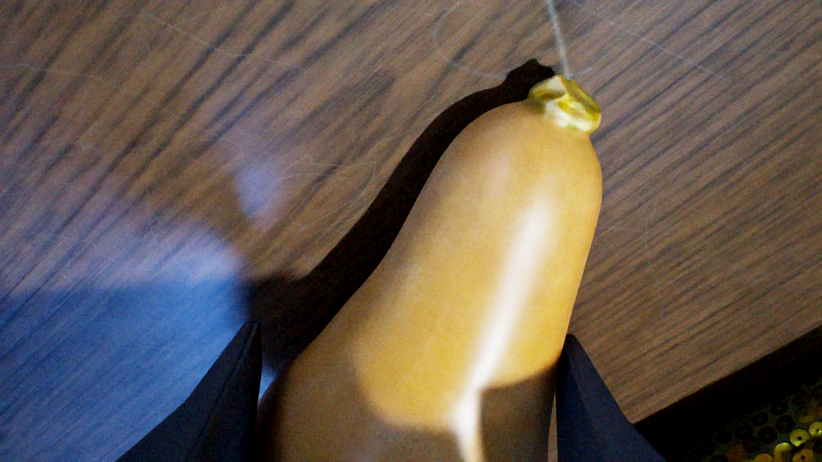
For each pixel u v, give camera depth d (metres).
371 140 0.152
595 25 0.145
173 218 0.155
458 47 0.142
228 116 0.142
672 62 0.153
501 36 0.142
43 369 0.176
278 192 0.156
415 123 0.151
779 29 0.153
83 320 0.168
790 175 0.181
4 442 0.190
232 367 0.142
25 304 0.162
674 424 0.245
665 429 0.246
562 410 0.154
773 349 0.228
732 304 0.209
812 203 0.189
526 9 0.140
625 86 0.155
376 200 0.162
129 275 0.163
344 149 0.152
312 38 0.135
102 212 0.151
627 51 0.150
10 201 0.145
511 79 0.149
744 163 0.175
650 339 0.213
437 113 0.151
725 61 0.156
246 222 0.159
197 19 0.129
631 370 0.221
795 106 0.167
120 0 0.125
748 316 0.215
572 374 0.146
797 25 0.153
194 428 0.127
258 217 0.159
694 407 0.241
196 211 0.155
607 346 0.211
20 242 0.152
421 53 0.141
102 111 0.137
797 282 0.209
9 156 0.139
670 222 0.184
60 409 0.186
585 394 0.140
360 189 0.159
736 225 0.189
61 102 0.134
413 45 0.140
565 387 0.152
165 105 0.138
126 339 0.175
